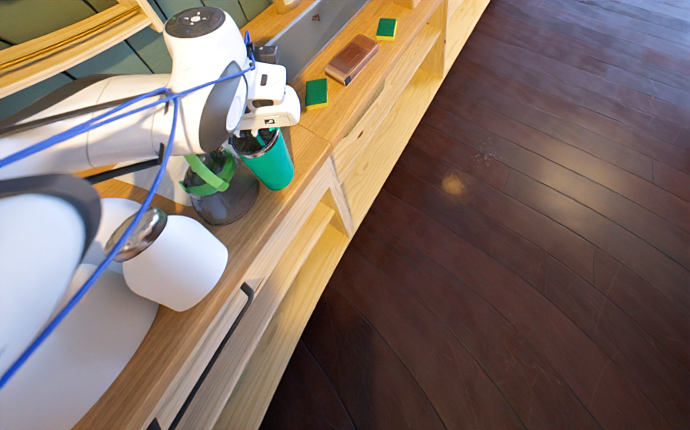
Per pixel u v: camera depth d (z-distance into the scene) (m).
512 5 2.595
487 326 1.344
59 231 0.245
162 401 0.739
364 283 1.419
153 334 0.689
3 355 0.236
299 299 1.307
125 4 0.837
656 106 1.969
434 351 1.309
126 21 0.808
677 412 1.313
